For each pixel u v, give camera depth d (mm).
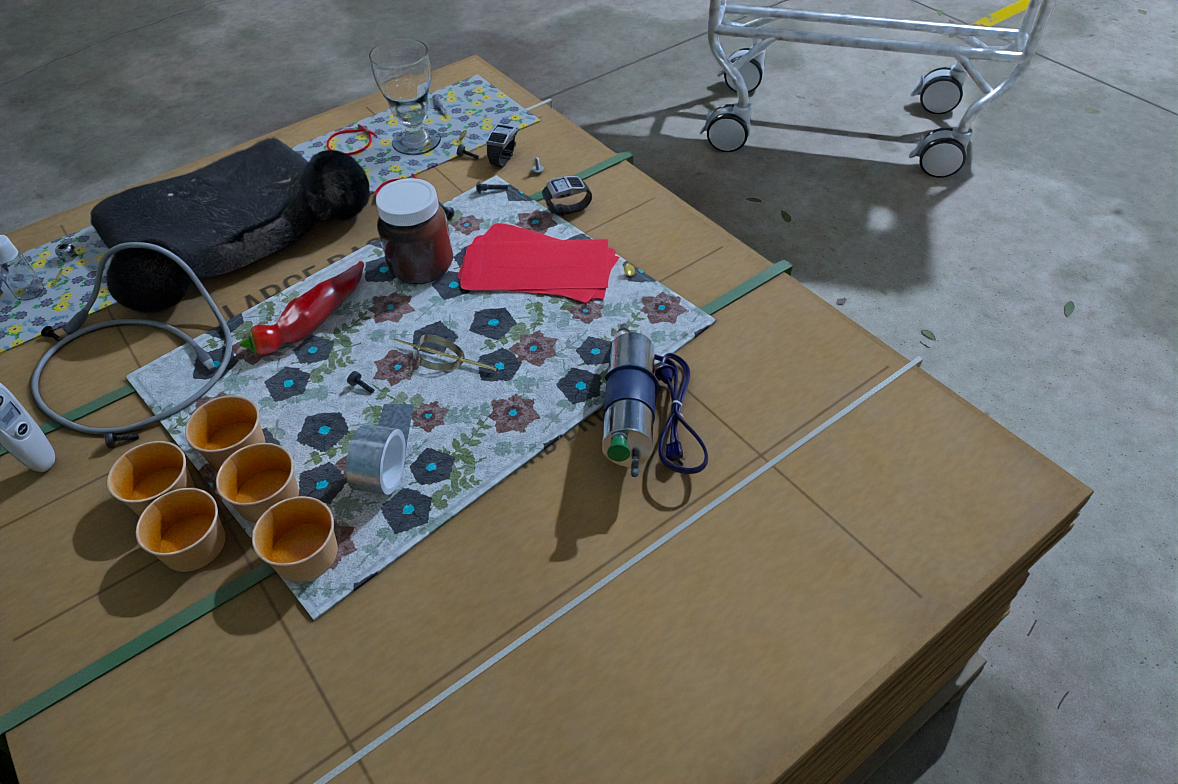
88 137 2341
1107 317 1764
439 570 814
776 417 925
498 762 696
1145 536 1424
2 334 1045
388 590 802
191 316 1060
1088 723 1227
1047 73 2407
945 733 1224
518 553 824
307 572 793
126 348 1026
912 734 1119
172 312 1066
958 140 2024
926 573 796
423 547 831
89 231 1176
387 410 942
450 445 908
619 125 2299
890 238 1953
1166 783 1171
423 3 2820
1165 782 1172
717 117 2134
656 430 918
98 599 805
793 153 2187
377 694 736
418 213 1001
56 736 721
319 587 801
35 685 751
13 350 1030
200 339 1026
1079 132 2210
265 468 884
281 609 792
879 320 1779
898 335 1749
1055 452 1543
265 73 2545
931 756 1204
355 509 858
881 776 1188
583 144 1284
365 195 1148
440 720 720
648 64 2510
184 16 2812
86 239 1165
